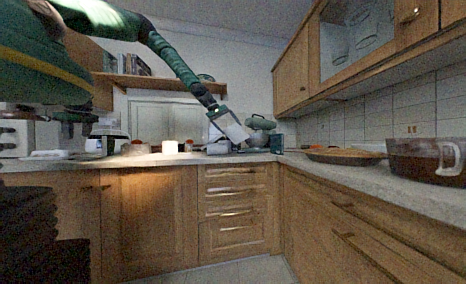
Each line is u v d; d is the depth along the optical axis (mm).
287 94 937
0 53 129
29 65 145
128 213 491
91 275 465
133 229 493
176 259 524
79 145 737
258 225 602
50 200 242
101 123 918
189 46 1073
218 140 769
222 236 563
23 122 538
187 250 533
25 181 427
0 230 185
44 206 233
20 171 396
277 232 615
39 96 187
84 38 769
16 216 197
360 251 218
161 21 994
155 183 508
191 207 535
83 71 200
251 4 885
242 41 1160
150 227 505
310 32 678
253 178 591
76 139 725
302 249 438
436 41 287
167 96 1040
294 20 1005
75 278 287
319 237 358
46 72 157
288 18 988
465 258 139
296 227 474
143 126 1015
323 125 915
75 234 459
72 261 279
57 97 192
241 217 580
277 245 616
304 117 1132
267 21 1011
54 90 171
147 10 919
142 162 464
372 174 242
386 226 212
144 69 918
